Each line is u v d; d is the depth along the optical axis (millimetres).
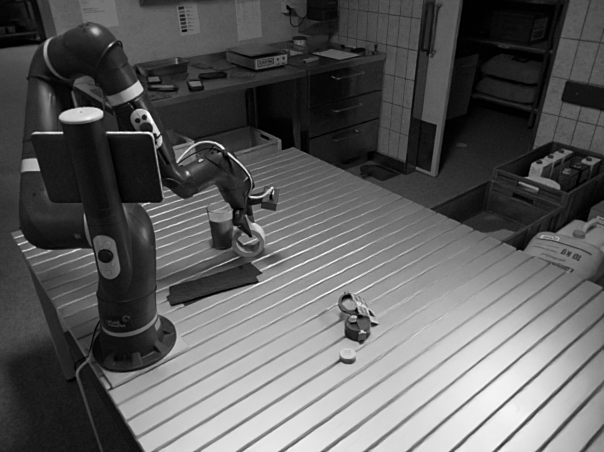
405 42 3564
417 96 3669
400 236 1770
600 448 1046
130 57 3239
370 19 3744
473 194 2589
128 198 1112
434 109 3694
